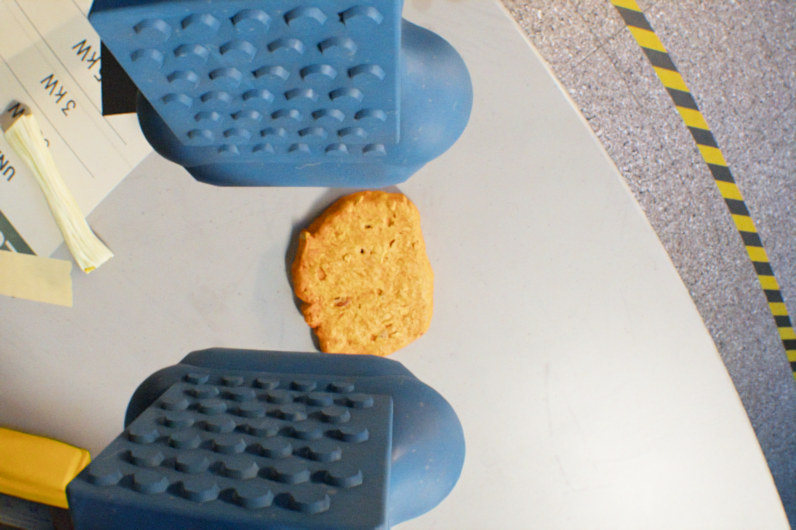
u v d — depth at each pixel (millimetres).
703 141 1135
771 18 1063
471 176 206
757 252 1246
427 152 67
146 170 190
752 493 291
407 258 206
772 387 1401
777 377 1393
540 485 257
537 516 263
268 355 70
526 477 253
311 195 201
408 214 201
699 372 250
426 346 225
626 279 228
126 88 128
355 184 72
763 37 1076
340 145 65
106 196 190
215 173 70
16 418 211
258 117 58
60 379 209
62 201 181
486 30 190
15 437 202
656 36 1050
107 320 204
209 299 207
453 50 67
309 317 209
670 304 235
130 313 205
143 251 198
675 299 235
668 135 1121
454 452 64
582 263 223
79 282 198
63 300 198
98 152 184
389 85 52
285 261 207
